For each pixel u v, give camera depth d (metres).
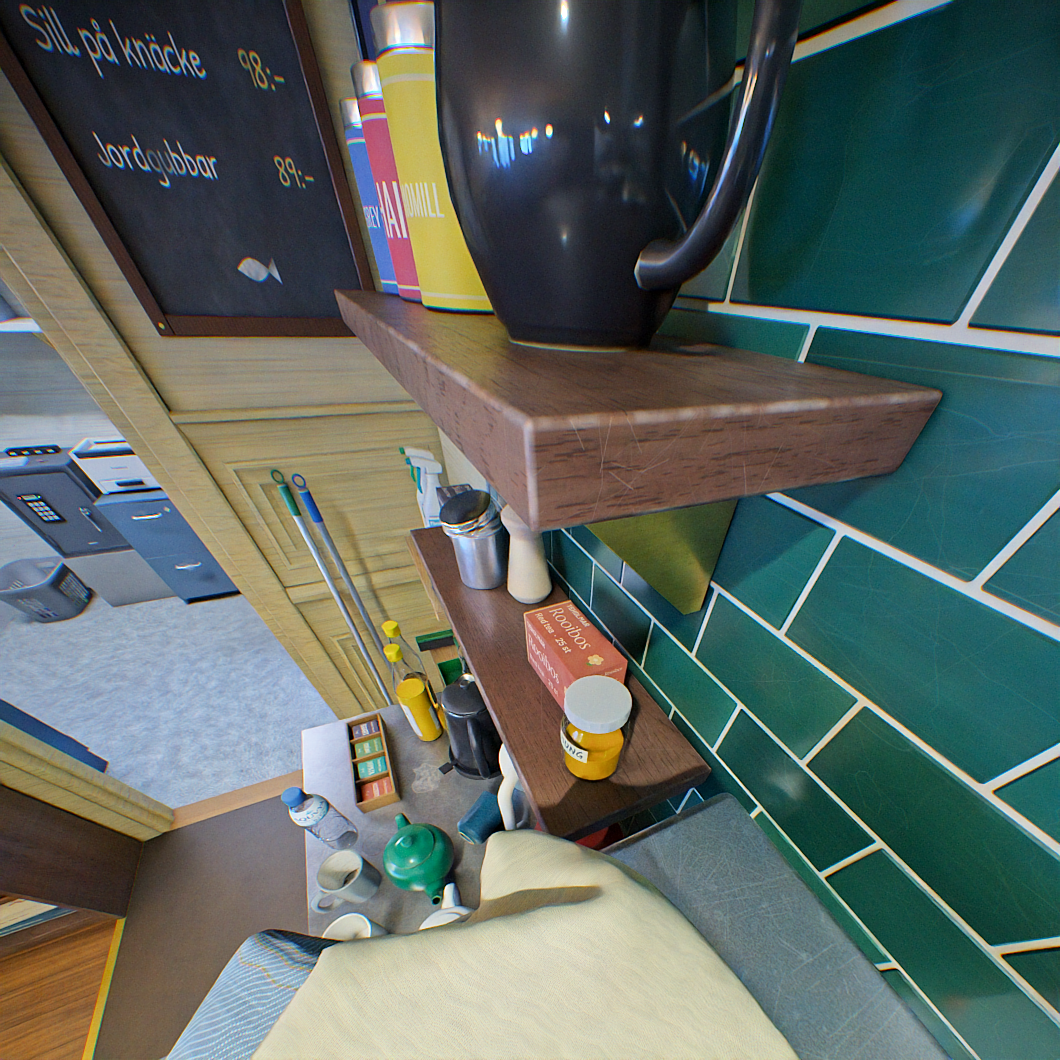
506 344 0.195
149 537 2.456
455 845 0.804
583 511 0.123
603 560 0.463
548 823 0.349
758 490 0.149
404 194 0.274
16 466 2.159
